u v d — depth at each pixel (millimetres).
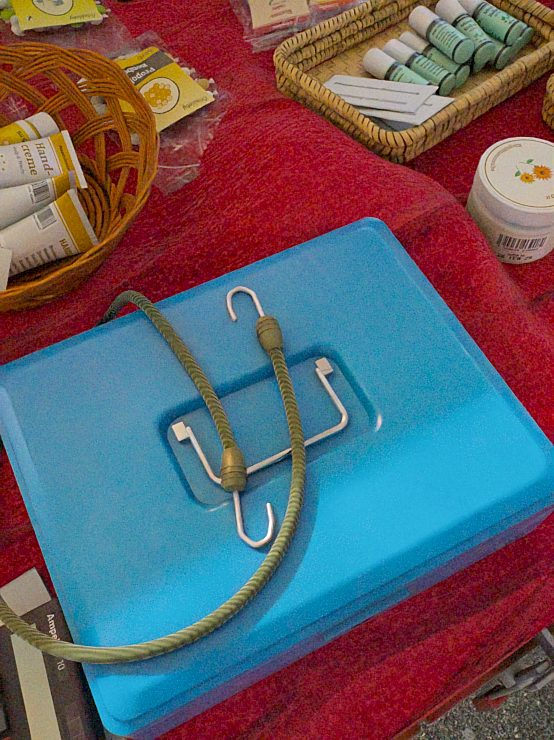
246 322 475
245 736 437
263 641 382
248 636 380
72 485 421
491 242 594
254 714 443
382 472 424
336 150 585
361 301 483
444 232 554
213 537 405
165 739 436
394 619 469
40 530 418
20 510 506
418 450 431
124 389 451
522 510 421
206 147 642
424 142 625
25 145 587
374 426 441
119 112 606
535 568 485
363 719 441
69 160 605
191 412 452
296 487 411
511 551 490
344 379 463
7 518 504
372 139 610
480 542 414
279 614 385
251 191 597
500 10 728
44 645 380
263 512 412
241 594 382
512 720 1165
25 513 505
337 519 410
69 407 445
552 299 591
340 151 584
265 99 651
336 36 689
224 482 411
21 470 432
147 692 368
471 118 661
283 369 446
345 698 447
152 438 435
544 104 675
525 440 433
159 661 374
